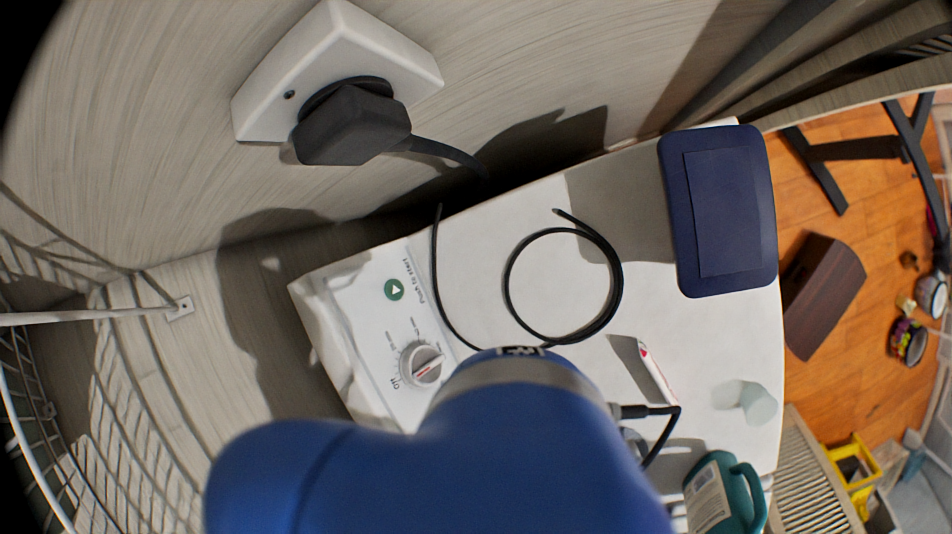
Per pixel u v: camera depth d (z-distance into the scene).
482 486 0.052
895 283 0.870
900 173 0.719
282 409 0.421
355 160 0.203
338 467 0.053
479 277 0.502
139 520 0.125
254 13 0.088
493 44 0.231
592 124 0.683
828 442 1.189
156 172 0.141
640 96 0.538
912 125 0.296
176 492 0.202
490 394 0.090
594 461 0.061
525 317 0.500
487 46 0.232
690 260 0.317
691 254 0.315
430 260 0.517
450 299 0.526
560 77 0.353
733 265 0.303
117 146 0.085
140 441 0.185
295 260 0.535
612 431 0.082
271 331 0.449
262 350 0.423
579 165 0.421
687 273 0.322
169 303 0.285
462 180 0.827
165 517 0.165
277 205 0.377
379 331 0.447
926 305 0.679
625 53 0.317
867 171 0.822
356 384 0.404
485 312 0.516
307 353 0.506
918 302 0.763
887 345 0.947
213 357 0.338
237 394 0.356
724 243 0.300
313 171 0.338
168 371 0.262
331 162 0.185
